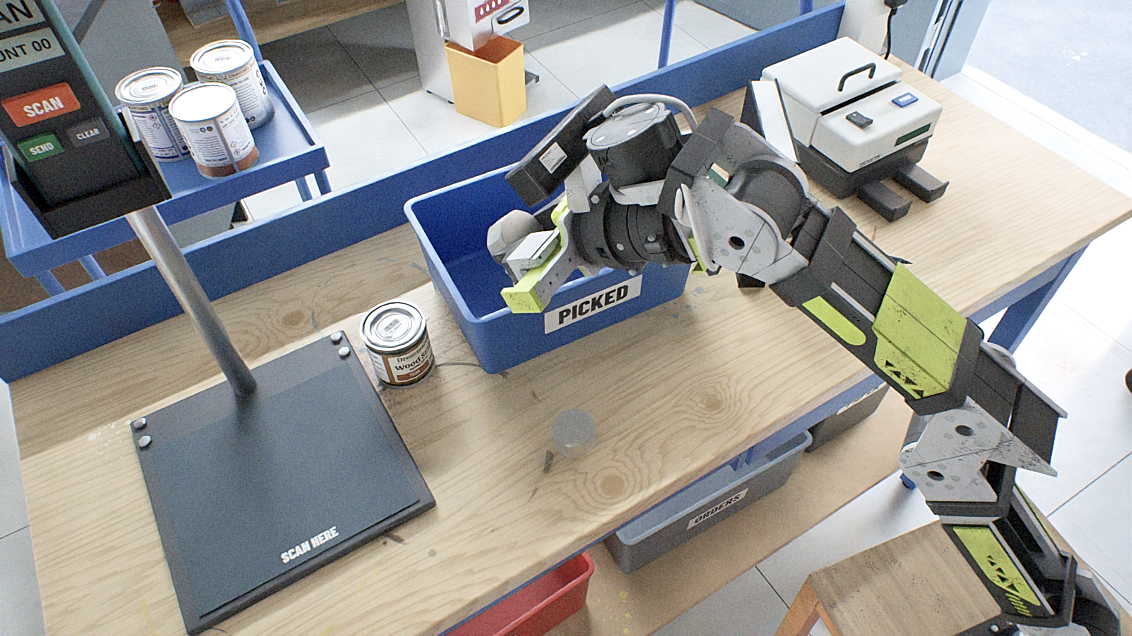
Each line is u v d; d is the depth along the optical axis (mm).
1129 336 2015
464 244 1029
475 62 2507
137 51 1769
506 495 818
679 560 1422
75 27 1521
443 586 755
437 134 2654
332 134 2668
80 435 879
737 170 550
